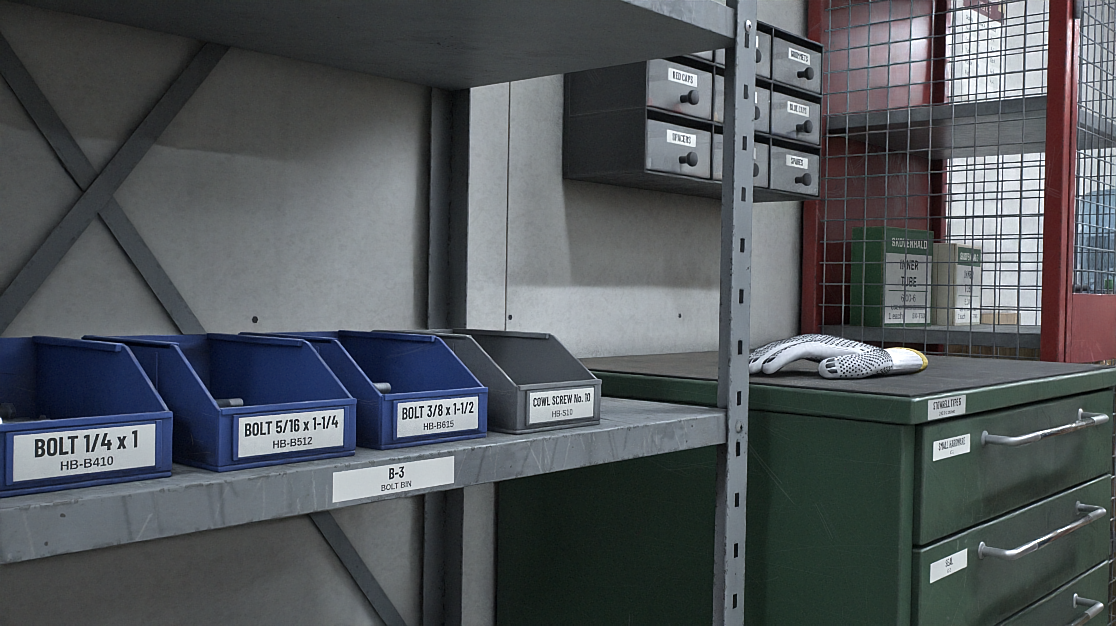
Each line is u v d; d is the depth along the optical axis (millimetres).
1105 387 1598
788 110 1764
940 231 2514
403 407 805
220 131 1169
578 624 1390
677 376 1295
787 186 1891
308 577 1268
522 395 894
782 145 1817
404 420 806
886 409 1111
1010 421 1312
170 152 1126
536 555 1438
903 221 2411
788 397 1186
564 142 1578
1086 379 1524
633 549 1332
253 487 682
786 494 1193
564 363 995
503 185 1493
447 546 1401
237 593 1198
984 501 1255
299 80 1242
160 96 1116
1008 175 2942
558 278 1584
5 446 594
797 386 1189
